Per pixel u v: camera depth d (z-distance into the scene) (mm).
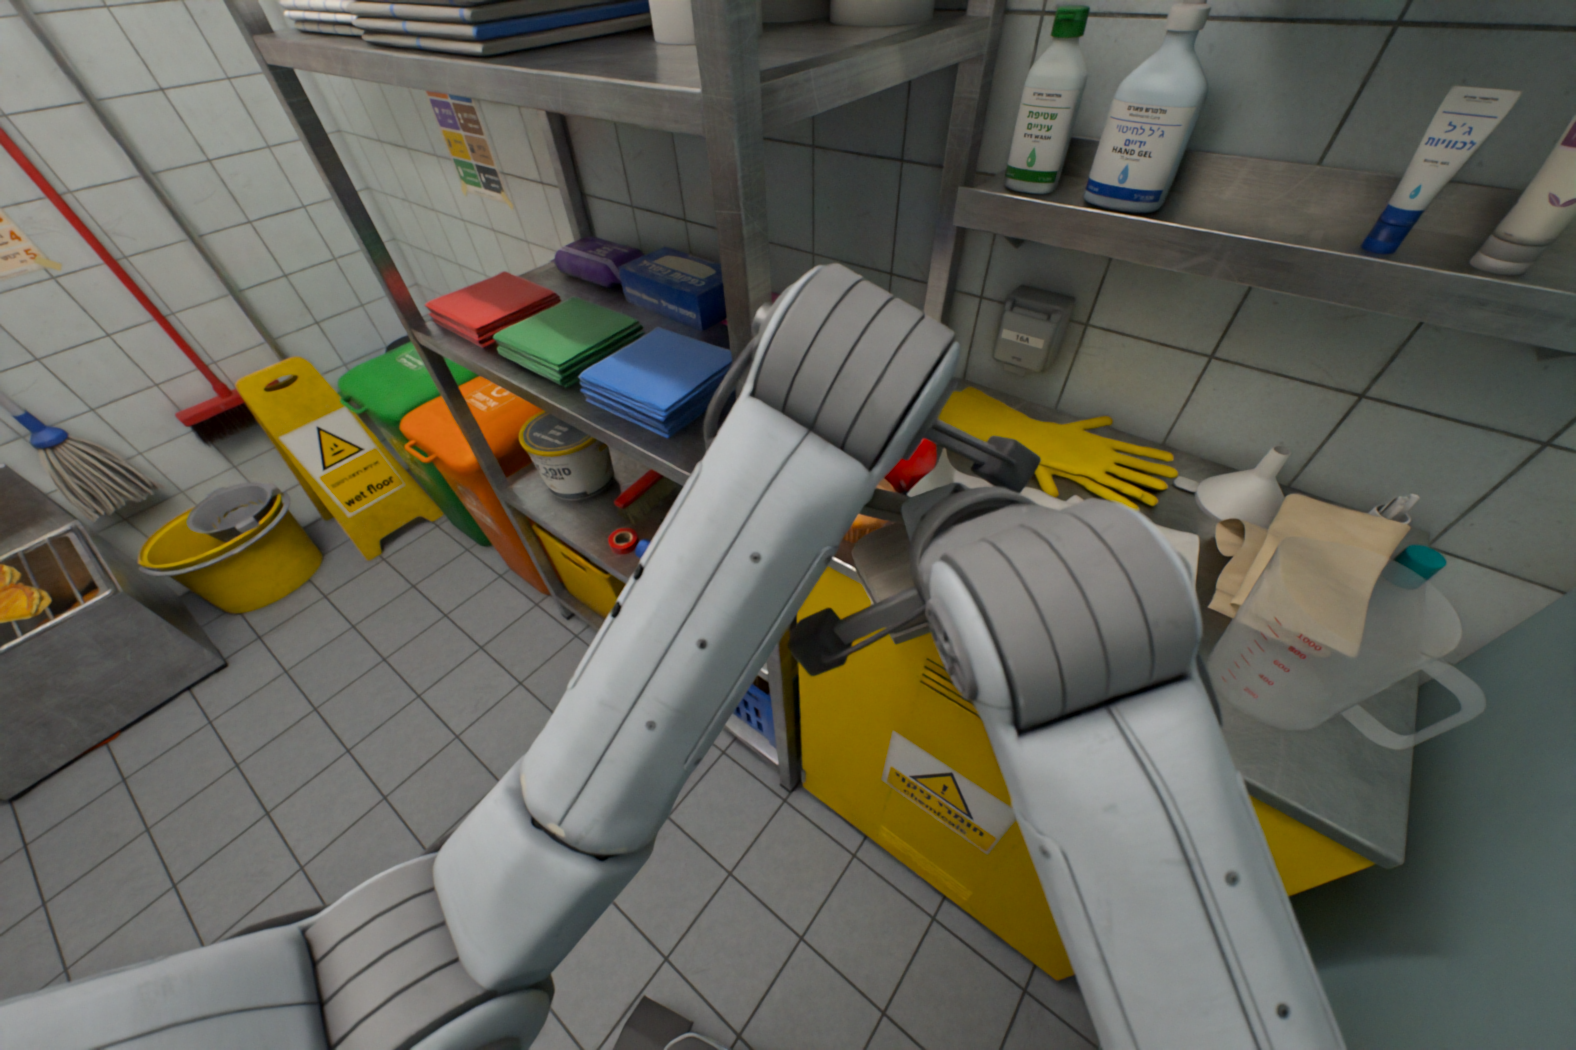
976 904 1102
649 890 1276
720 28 376
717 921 1231
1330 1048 188
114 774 1506
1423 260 492
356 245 1872
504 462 1457
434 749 1516
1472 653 680
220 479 1861
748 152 432
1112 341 760
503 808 265
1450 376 584
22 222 1359
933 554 254
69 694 1455
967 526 256
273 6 1515
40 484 1561
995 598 190
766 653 260
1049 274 758
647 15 648
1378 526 600
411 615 1818
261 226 1679
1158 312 708
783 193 928
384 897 272
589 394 865
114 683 1517
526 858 253
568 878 256
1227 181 596
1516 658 613
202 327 1675
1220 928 180
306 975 248
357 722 1577
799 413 245
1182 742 188
